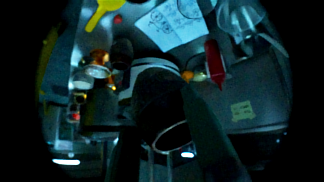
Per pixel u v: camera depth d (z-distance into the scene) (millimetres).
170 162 768
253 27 264
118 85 485
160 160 1125
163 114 105
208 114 68
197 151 59
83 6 282
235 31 305
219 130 59
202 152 56
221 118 626
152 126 106
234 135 2969
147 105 115
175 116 103
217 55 412
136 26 373
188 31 385
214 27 384
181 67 642
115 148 111
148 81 135
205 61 559
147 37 424
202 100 78
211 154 52
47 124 4034
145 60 486
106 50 478
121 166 96
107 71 514
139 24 355
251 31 265
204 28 367
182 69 663
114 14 323
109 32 388
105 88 760
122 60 379
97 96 741
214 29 393
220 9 316
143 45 464
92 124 682
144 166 1128
